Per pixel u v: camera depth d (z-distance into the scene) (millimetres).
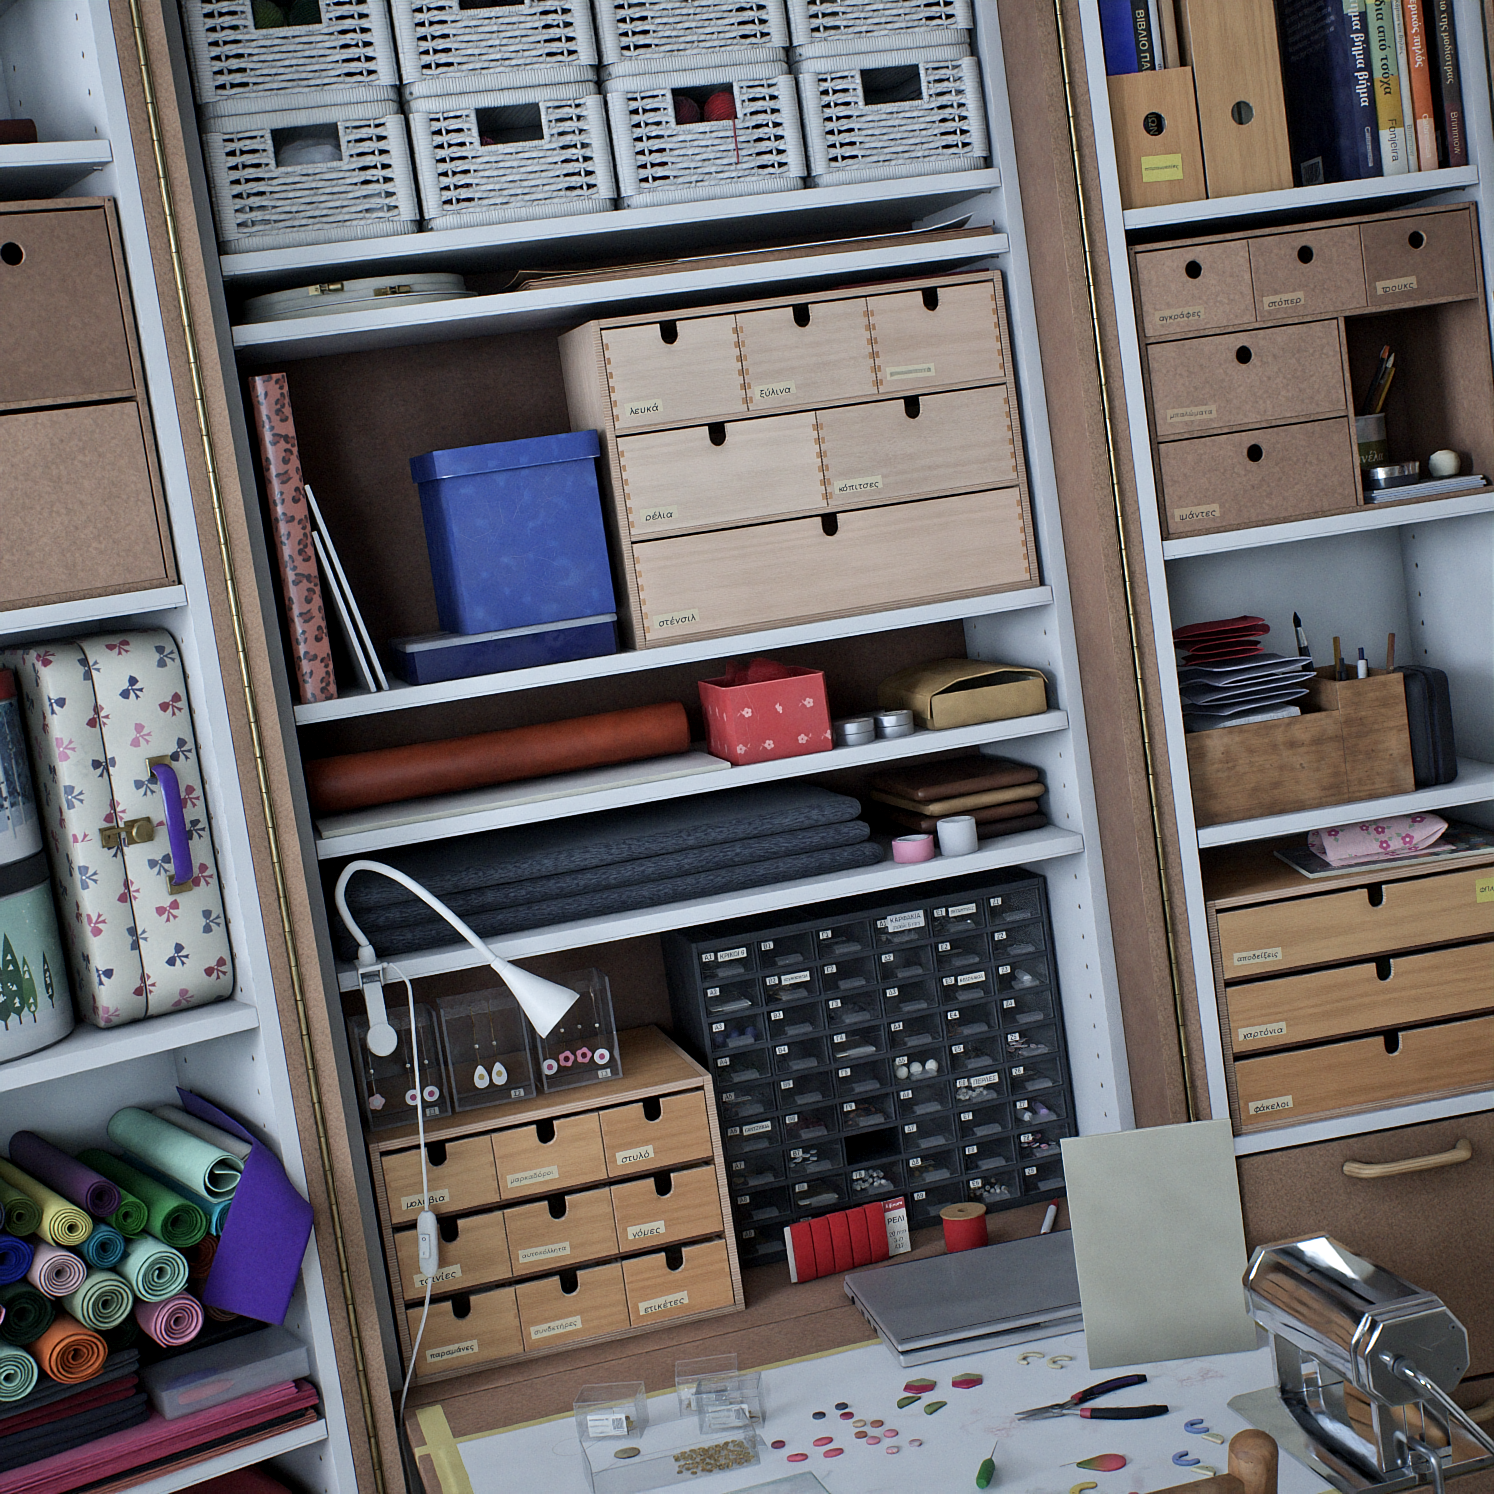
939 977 2648
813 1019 2516
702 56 2259
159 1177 2223
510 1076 2439
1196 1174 2061
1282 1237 2403
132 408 2047
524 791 2317
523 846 2382
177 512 2061
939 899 2502
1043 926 2538
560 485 2260
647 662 2284
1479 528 2437
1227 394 2310
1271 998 2379
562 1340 2316
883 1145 2556
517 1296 2301
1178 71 2274
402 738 2508
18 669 2114
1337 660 2507
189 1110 2326
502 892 2308
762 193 2282
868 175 2309
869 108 2305
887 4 2300
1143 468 2296
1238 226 2452
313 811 2321
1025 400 2371
